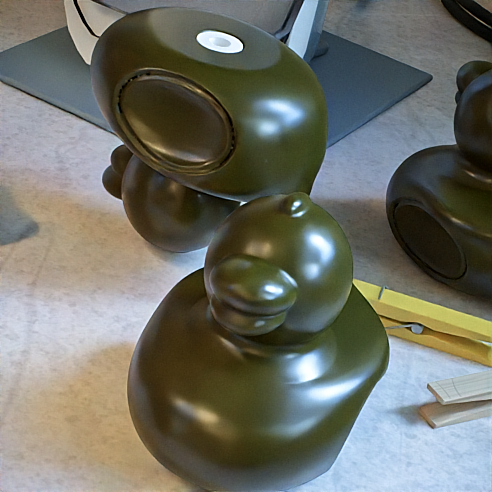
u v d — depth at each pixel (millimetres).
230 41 472
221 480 393
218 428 389
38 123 581
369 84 673
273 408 392
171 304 421
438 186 519
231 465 390
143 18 472
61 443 416
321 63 683
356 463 436
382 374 419
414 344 499
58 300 477
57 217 522
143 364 407
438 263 529
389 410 463
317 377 402
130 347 463
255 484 395
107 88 461
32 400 430
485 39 765
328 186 585
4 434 414
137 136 460
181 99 453
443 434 458
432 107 675
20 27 659
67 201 533
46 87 602
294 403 395
